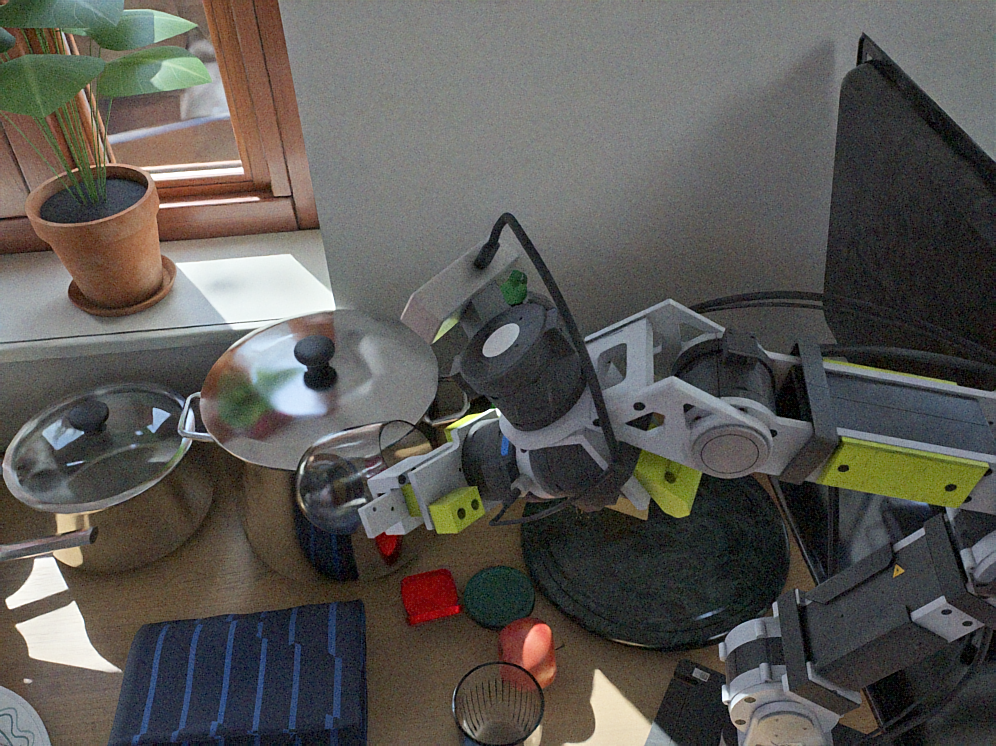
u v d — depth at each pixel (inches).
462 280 21.45
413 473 22.89
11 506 42.32
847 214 36.61
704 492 40.78
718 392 19.76
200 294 43.25
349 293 41.24
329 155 36.63
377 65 34.41
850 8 35.00
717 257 42.22
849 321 38.70
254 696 33.04
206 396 35.28
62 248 39.44
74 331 41.32
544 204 39.28
